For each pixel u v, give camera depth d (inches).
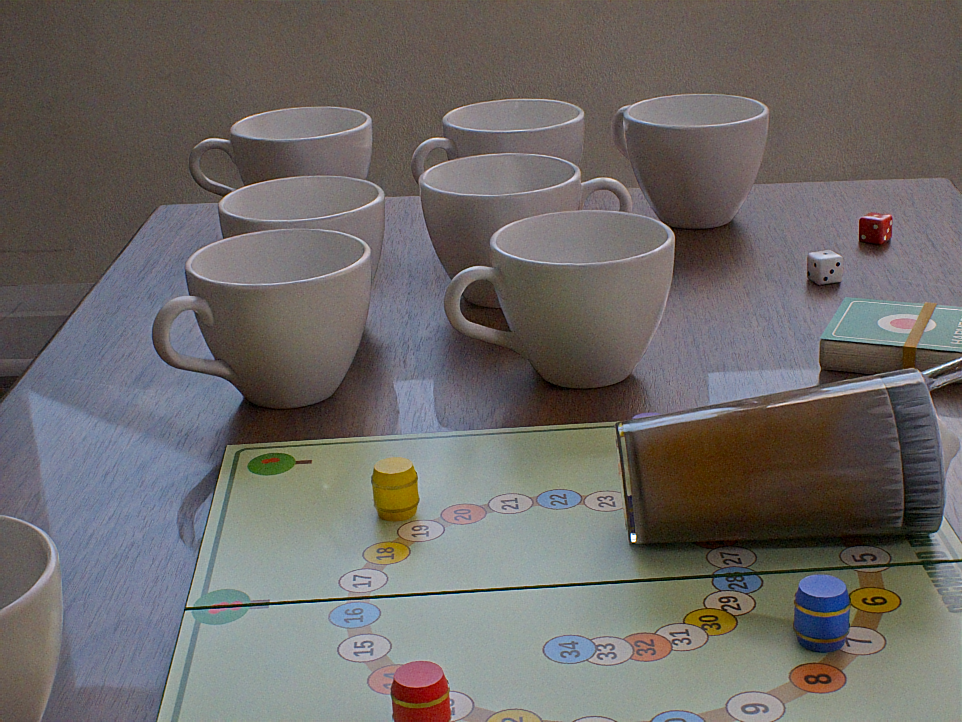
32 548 21.64
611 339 31.15
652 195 41.04
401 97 76.67
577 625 23.76
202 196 78.92
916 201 42.57
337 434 30.79
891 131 76.08
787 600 24.11
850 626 23.36
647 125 39.99
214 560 26.14
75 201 79.34
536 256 33.50
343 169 41.01
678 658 22.82
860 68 75.09
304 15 75.50
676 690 22.09
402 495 26.86
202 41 76.18
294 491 28.30
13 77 77.26
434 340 35.06
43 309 81.02
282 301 30.27
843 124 76.07
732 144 39.71
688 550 25.66
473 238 35.34
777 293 36.68
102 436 31.25
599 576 25.04
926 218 41.20
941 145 76.20
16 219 79.83
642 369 32.98
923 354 31.49
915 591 24.16
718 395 31.58
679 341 34.29
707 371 32.71
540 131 40.02
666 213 41.16
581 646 23.23
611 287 30.53
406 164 77.83
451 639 23.58
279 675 22.93
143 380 33.79
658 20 74.76
